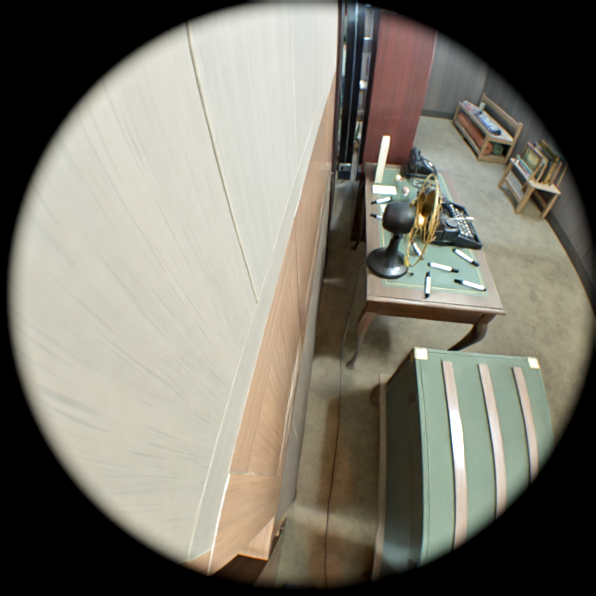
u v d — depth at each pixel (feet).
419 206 3.069
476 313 3.276
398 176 4.809
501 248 7.269
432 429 2.437
